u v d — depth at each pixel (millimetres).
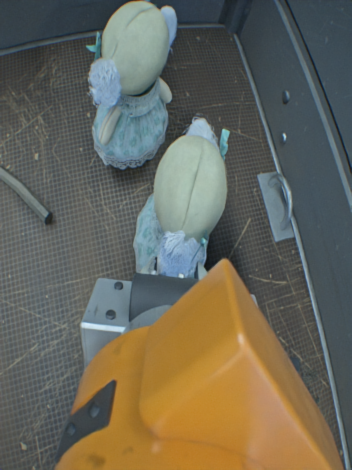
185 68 400
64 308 314
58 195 334
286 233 380
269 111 397
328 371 362
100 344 166
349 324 319
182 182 202
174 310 100
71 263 324
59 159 342
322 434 105
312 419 100
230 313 76
